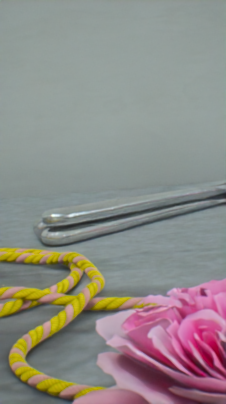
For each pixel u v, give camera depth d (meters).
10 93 0.723
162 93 0.729
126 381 0.223
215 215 0.602
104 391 0.252
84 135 0.730
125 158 0.734
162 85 0.729
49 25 0.718
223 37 0.727
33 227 0.565
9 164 0.730
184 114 0.732
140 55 0.725
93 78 0.725
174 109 0.731
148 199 0.586
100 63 0.724
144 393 0.217
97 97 0.727
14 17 0.716
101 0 0.718
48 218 0.543
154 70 0.727
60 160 0.731
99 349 0.360
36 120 0.727
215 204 0.640
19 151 0.729
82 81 0.725
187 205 0.612
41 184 0.733
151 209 0.593
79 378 0.331
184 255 0.501
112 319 0.253
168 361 0.233
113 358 0.237
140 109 0.730
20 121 0.726
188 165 0.738
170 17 0.723
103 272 0.477
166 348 0.222
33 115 0.726
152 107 0.730
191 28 0.724
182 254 0.503
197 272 0.464
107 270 0.481
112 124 0.730
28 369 0.326
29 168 0.731
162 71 0.727
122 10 0.720
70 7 0.717
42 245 0.552
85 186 0.735
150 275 0.465
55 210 0.546
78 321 0.398
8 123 0.726
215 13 0.724
